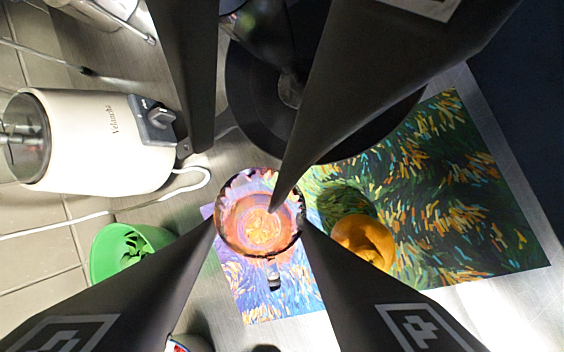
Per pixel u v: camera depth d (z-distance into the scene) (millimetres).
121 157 274
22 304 294
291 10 270
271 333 312
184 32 82
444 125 225
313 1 260
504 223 212
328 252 95
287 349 305
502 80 620
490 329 221
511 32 608
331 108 58
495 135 212
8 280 292
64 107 233
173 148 338
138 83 382
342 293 71
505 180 211
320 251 98
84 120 243
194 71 95
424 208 235
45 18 476
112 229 328
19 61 401
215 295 345
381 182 249
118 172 278
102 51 411
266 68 286
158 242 305
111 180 279
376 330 55
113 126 265
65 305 57
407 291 70
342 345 67
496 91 626
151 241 296
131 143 280
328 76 54
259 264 312
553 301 203
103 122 257
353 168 259
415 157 236
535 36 591
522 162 614
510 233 211
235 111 278
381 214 251
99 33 412
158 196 379
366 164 254
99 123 254
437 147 228
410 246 242
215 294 345
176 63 91
